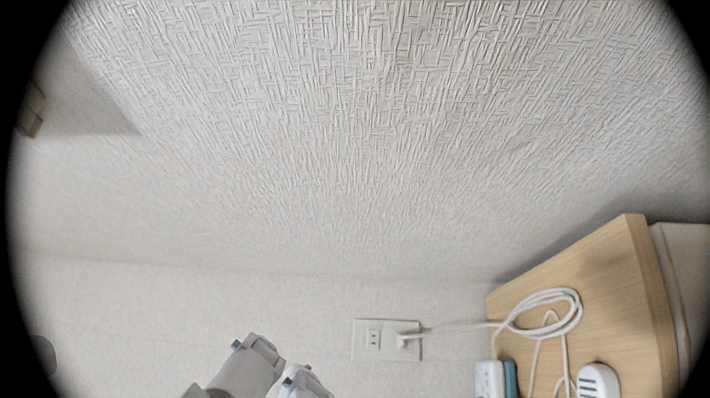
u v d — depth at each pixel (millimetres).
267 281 591
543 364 363
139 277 584
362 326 553
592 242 296
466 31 150
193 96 196
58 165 273
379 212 339
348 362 532
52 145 243
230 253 496
